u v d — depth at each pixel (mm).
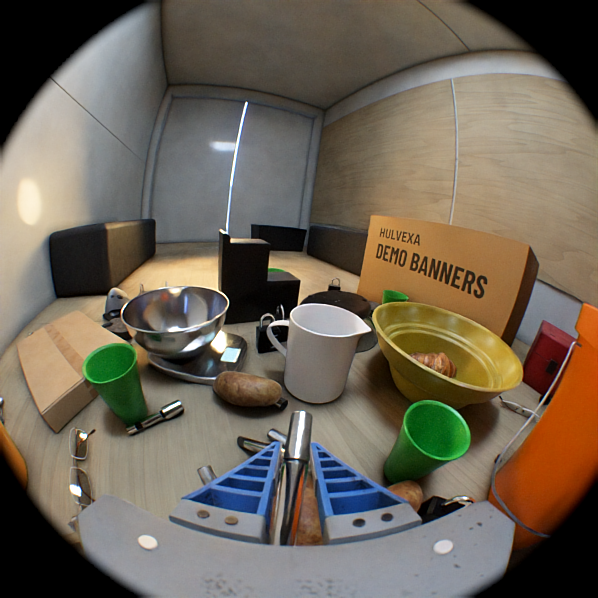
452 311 480
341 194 1789
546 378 276
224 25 386
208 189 1826
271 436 230
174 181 1621
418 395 281
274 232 1769
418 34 348
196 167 1666
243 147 1786
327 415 293
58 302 396
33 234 227
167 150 1435
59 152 217
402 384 310
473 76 409
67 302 418
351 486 69
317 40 653
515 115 350
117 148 701
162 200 1640
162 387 278
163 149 1408
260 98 1504
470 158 716
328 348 270
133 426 181
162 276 812
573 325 355
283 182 2149
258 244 473
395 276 680
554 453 51
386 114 1130
